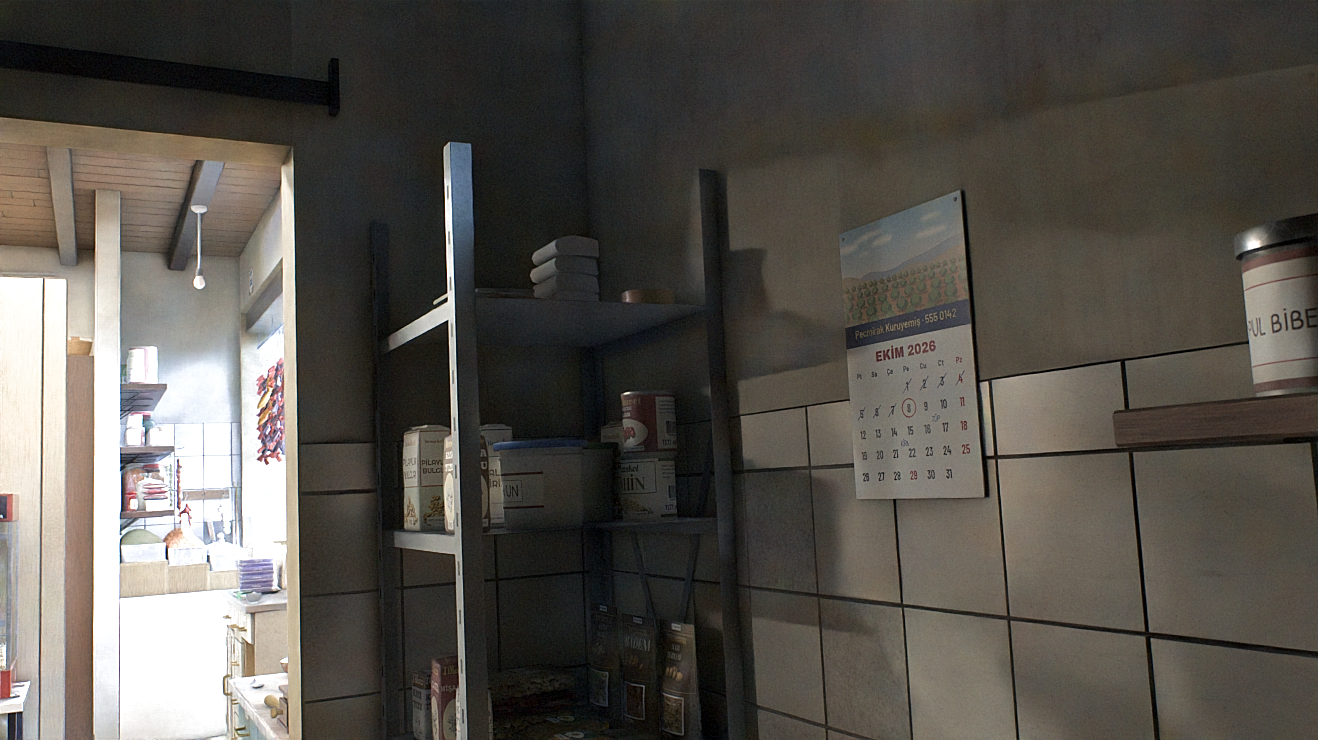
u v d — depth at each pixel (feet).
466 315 5.595
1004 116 4.398
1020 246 4.319
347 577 6.977
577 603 7.699
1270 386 2.655
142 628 20.693
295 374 6.988
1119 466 3.900
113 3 6.700
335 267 7.159
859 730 5.220
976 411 4.509
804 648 5.623
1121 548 3.891
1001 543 4.407
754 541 6.057
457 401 5.522
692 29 6.701
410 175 7.471
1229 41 3.526
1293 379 2.592
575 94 8.147
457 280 5.594
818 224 5.526
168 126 6.770
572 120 8.110
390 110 7.456
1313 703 3.278
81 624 20.396
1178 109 3.691
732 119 6.276
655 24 7.145
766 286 5.951
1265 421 2.494
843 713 5.332
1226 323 3.532
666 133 7.001
